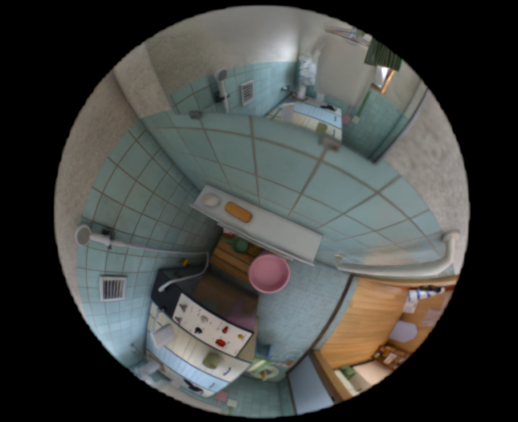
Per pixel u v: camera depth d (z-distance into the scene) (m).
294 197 0.262
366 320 0.766
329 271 1.055
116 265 0.227
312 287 1.012
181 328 0.388
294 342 0.790
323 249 0.575
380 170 0.097
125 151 0.189
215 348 0.343
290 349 0.753
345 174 0.138
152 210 0.391
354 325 0.775
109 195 0.181
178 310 0.415
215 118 0.144
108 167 0.149
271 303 0.976
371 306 0.832
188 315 0.410
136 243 0.336
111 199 0.192
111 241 0.188
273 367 0.628
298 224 0.399
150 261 0.432
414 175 0.063
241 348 0.352
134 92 0.076
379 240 0.223
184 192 0.547
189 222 0.676
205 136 0.193
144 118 0.171
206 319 0.402
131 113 0.136
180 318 0.377
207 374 0.240
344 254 0.485
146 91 0.085
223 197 0.438
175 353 0.291
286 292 1.010
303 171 0.178
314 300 0.962
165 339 0.278
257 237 0.389
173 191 0.474
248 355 0.384
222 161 0.256
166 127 0.196
